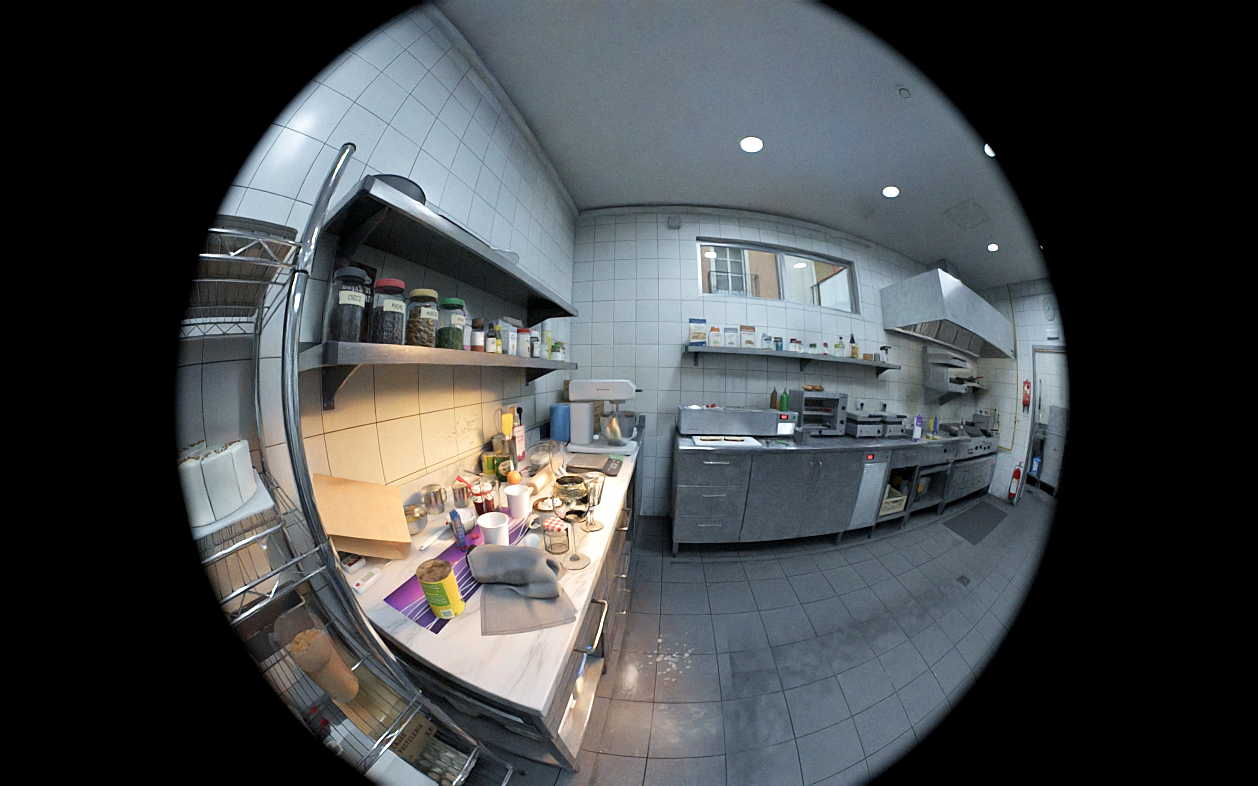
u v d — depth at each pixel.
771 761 0.265
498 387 1.362
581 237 2.368
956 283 0.958
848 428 1.899
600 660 0.825
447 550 0.576
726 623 1.173
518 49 0.446
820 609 1.081
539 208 1.578
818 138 0.895
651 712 0.660
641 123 1.158
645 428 2.446
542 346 1.325
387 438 0.671
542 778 0.277
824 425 1.819
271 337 0.239
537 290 1.121
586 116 1.084
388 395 0.675
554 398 2.162
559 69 0.658
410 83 0.257
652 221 2.257
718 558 1.820
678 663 0.938
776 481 1.688
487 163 0.923
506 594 0.464
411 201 0.380
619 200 2.160
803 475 1.654
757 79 0.601
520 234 1.403
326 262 0.360
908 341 1.932
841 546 1.642
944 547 0.992
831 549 1.644
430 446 0.877
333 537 0.332
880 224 1.509
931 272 1.105
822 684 0.570
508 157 1.070
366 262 0.503
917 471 1.476
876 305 1.977
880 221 1.464
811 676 0.648
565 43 0.466
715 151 1.361
